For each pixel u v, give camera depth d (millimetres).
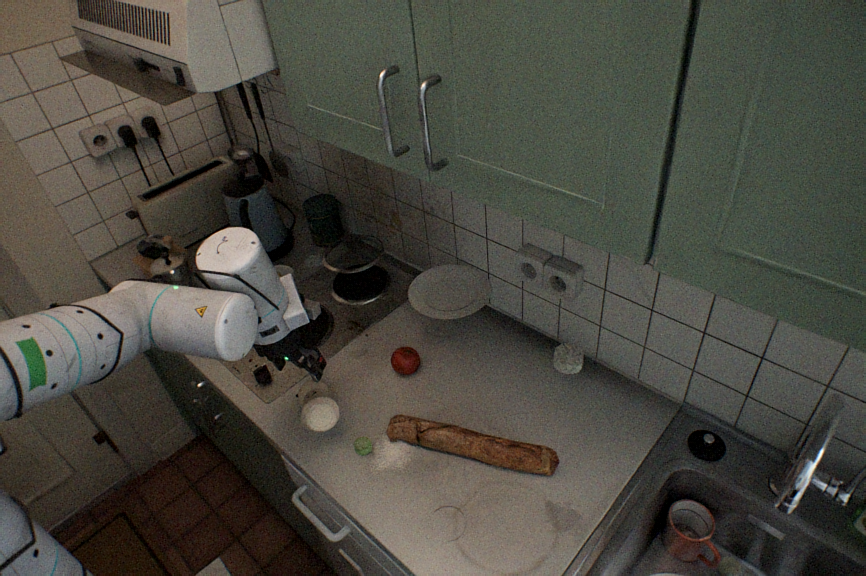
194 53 806
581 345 1253
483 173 707
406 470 1072
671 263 584
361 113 816
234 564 1872
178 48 812
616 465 1039
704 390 1073
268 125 1719
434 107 705
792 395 944
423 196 1366
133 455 2107
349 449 1120
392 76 729
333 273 1562
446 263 1449
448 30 623
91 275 1756
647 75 497
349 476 1073
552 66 558
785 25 407
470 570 918
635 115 525
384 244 1613
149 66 905
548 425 1121
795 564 967
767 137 455
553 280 1164
